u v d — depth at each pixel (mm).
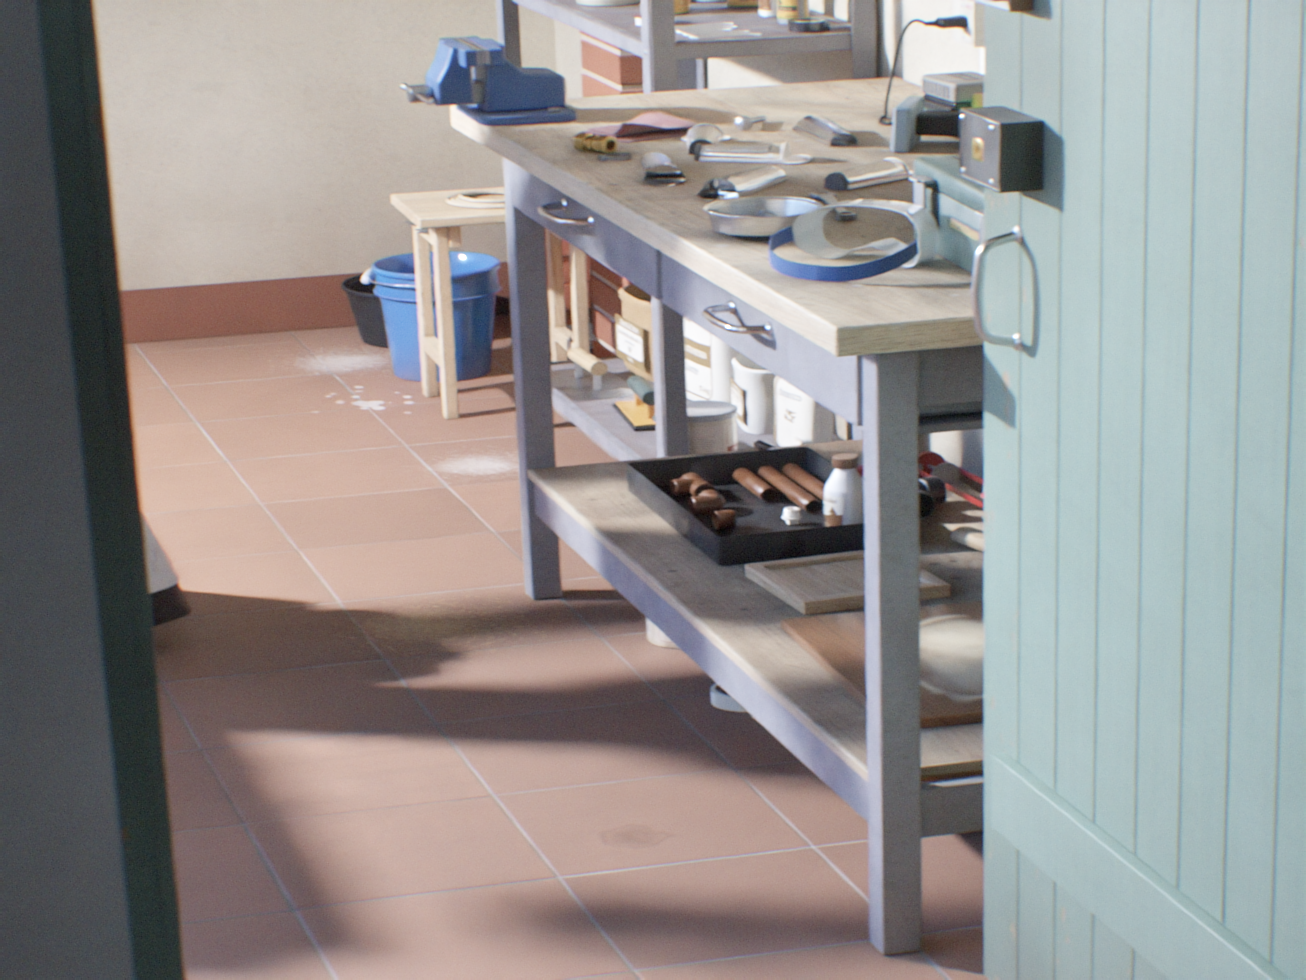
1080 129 3235
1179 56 3012
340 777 4490
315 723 4699
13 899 2122
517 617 5140
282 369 6723
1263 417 2956
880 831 3834
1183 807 3230
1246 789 3093
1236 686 3083
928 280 3769
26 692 2078
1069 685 3452
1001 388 3513
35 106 1959
